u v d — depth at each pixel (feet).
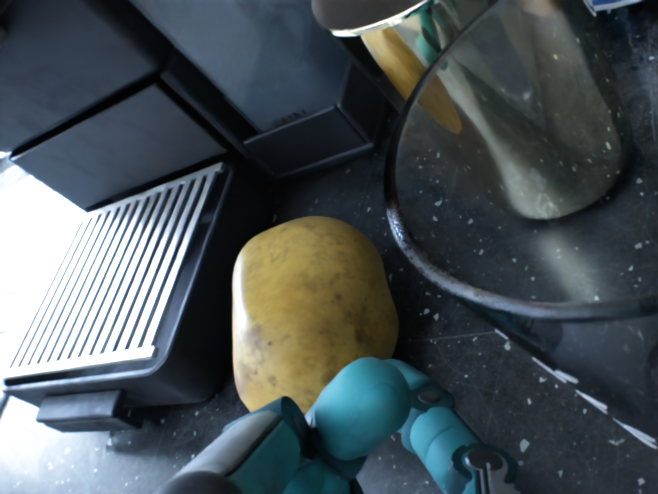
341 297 0.829
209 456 0.417
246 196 1.256
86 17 1.059
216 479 0.381
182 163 1.325
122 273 1.248
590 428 0.722
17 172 2.724
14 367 1.298
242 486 0.399
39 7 1.060
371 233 1.129
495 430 0.787
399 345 0.951
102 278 1.291
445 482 0.590
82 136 1.312
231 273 1.179
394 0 0.879
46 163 1.419
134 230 1.334
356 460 0.565
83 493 1.204
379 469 0.854
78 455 1.282
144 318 1.105
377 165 1.229
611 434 0.705
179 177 1.443
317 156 1.246
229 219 1.204
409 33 0.645
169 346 1.036
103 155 1.353
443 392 0.689
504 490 0.536
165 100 1.173
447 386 0.863
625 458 0.683
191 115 1.204
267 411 0.521
